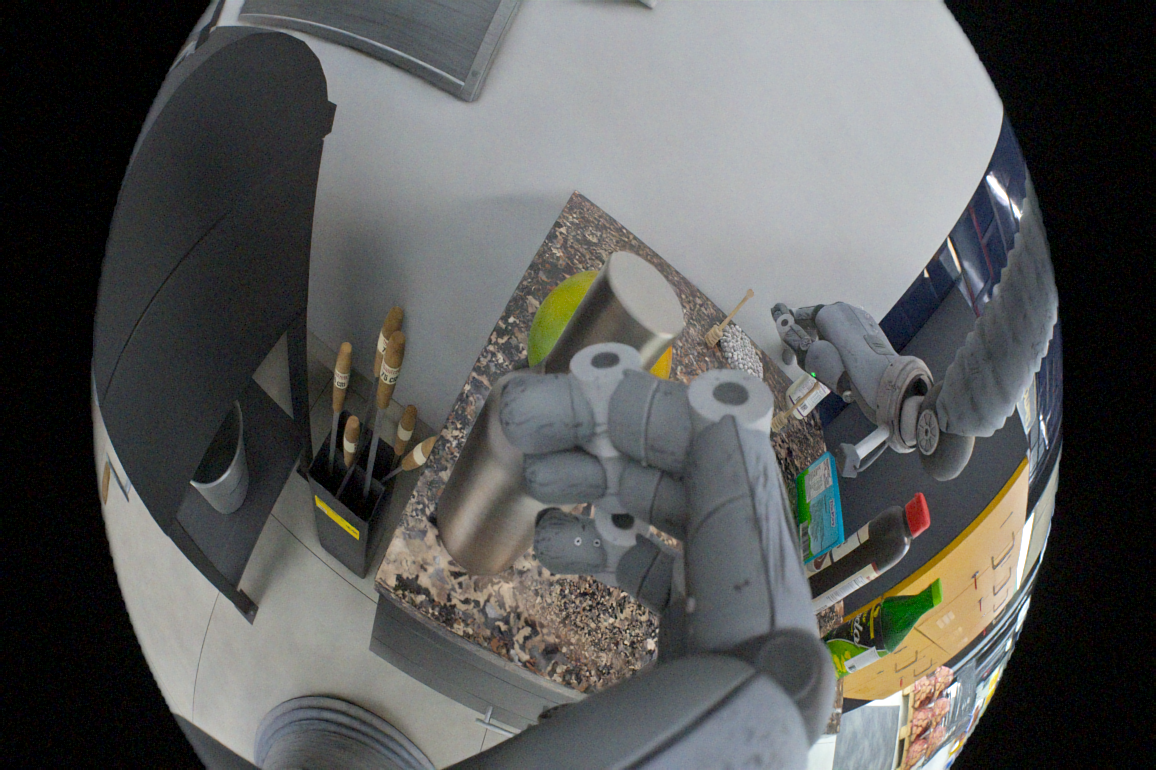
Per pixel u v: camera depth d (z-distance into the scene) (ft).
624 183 2.276
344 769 1.282
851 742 4.871
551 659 0.956
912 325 2.131
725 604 0.216
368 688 2.693
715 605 0.222
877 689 2.817
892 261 1.963
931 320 1.992
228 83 0.594
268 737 1.479
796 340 1.606
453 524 0.887
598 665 1.006
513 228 2.617
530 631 0.971
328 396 3.857
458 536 0.889
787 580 0.218
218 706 1.484
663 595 0.494
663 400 0.391
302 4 1.566
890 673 2.462
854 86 1.462
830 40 1.360
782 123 1.786
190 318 0.949
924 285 1.919
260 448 2.657
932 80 1.092
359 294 3.277
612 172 2.253
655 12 1.621
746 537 0.241
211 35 0.434
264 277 1.474
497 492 0.722
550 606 1.036
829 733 1.223
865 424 2.415
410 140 2.358
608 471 0.509
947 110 1.140
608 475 0.512
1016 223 1.079
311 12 1.635
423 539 0.951
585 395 0.435
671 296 0.590
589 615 1.077
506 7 1.655
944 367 1.769
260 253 1.353
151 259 0.559
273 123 0.996
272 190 1.230
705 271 2.465
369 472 2.359
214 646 1.834
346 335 3.635
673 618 0.455
